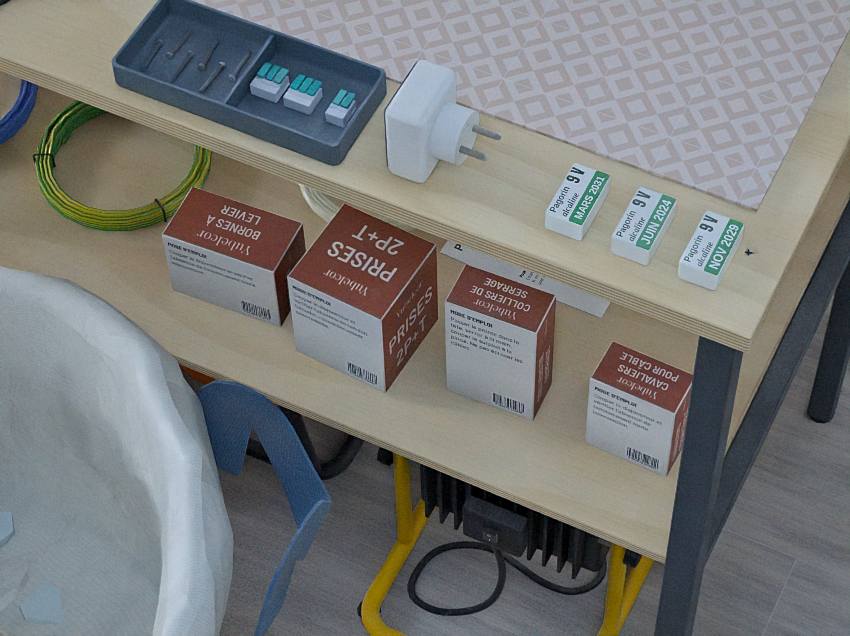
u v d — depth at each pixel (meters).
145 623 1.584
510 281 1.582
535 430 1.647
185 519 1.341
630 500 1.608
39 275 1.472
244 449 1.491
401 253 1.625
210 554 1.337
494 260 1.743
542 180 1.342
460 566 2.065
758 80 1.384
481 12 1.425
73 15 1.436
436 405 1.662
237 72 1.393
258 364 1.689
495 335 1.578
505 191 1.338
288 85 1.387
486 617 2.032
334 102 1.364
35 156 1.821
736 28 1.412
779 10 1.420
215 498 1.368
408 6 1.430
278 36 1.393
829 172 1.341
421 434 1.647
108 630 1.591
